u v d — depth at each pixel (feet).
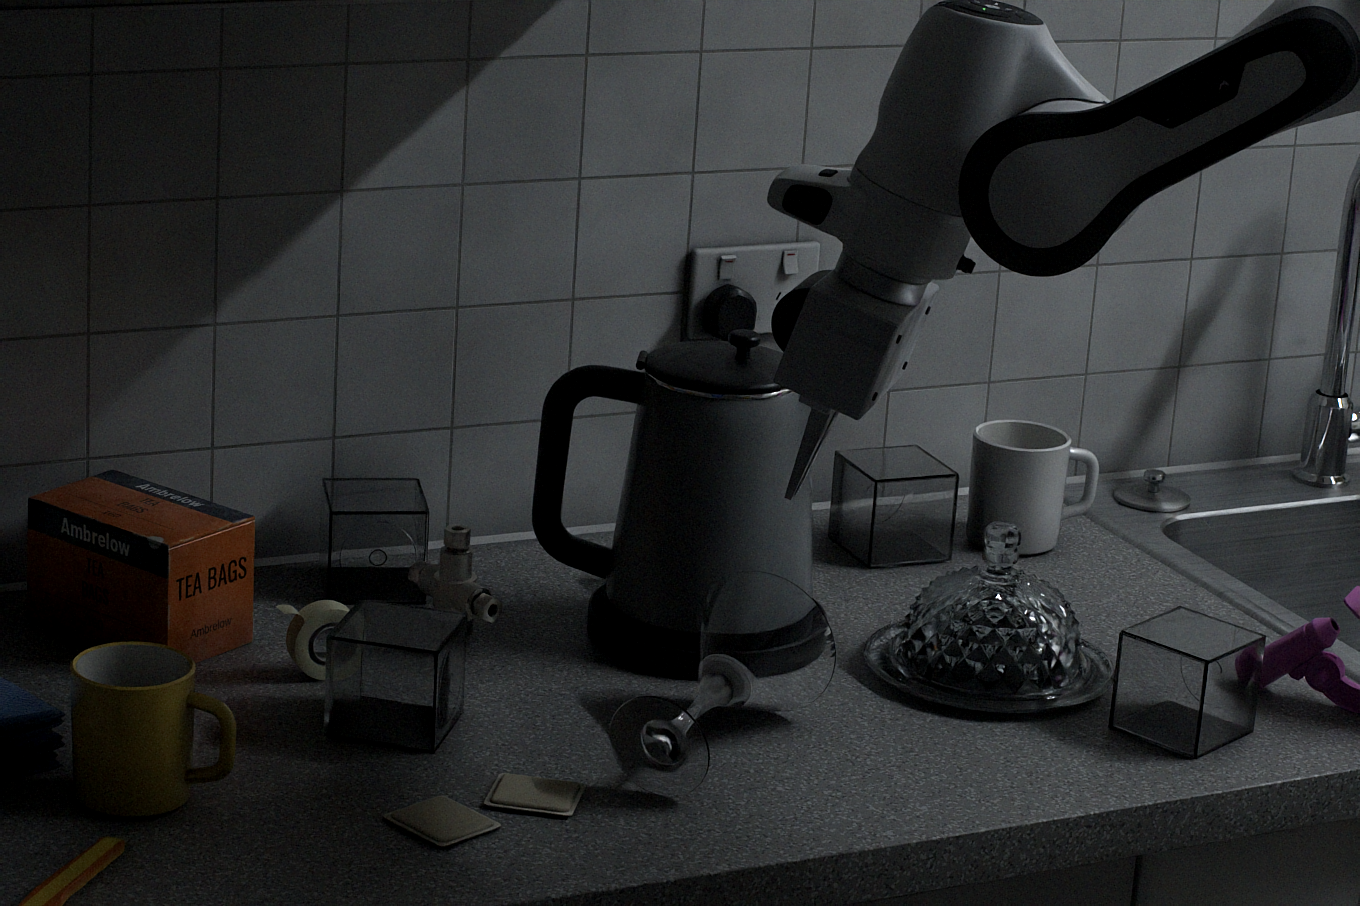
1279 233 9.412
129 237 7.841
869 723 7.541
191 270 7.941
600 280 8.460
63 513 7.631
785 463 7.703
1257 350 9.512
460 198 8.206
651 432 7.701
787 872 6.806
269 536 8.265
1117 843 7.194
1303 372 9.617
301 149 7.970
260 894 6.479
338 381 8.215
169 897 6.435
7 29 7.538
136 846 6.647
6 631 7.722
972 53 6.582
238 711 7.360
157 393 8.003
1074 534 8.915
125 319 7.903
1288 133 9.313
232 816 6.821
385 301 8.203
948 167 6.666
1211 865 7.523
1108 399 9.321
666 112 8.390
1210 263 9.333
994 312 9.048
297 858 6.650
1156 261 9.244
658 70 8.341
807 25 8.495
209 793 6.924
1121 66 8.979
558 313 8.435
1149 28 8.981
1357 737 7.639
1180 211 9.226
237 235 7.966
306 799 6.930
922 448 9.084
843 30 8.548
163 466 8.072
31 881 6.456
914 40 6.665
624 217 8.433
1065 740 7.516
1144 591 8.514
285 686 7.520
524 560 8.435
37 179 7.689
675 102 8.393
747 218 8.598
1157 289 9.276
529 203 8.297
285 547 8.295
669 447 7.664
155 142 7.794
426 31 8.019
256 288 8.033
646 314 8.553
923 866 6.965
